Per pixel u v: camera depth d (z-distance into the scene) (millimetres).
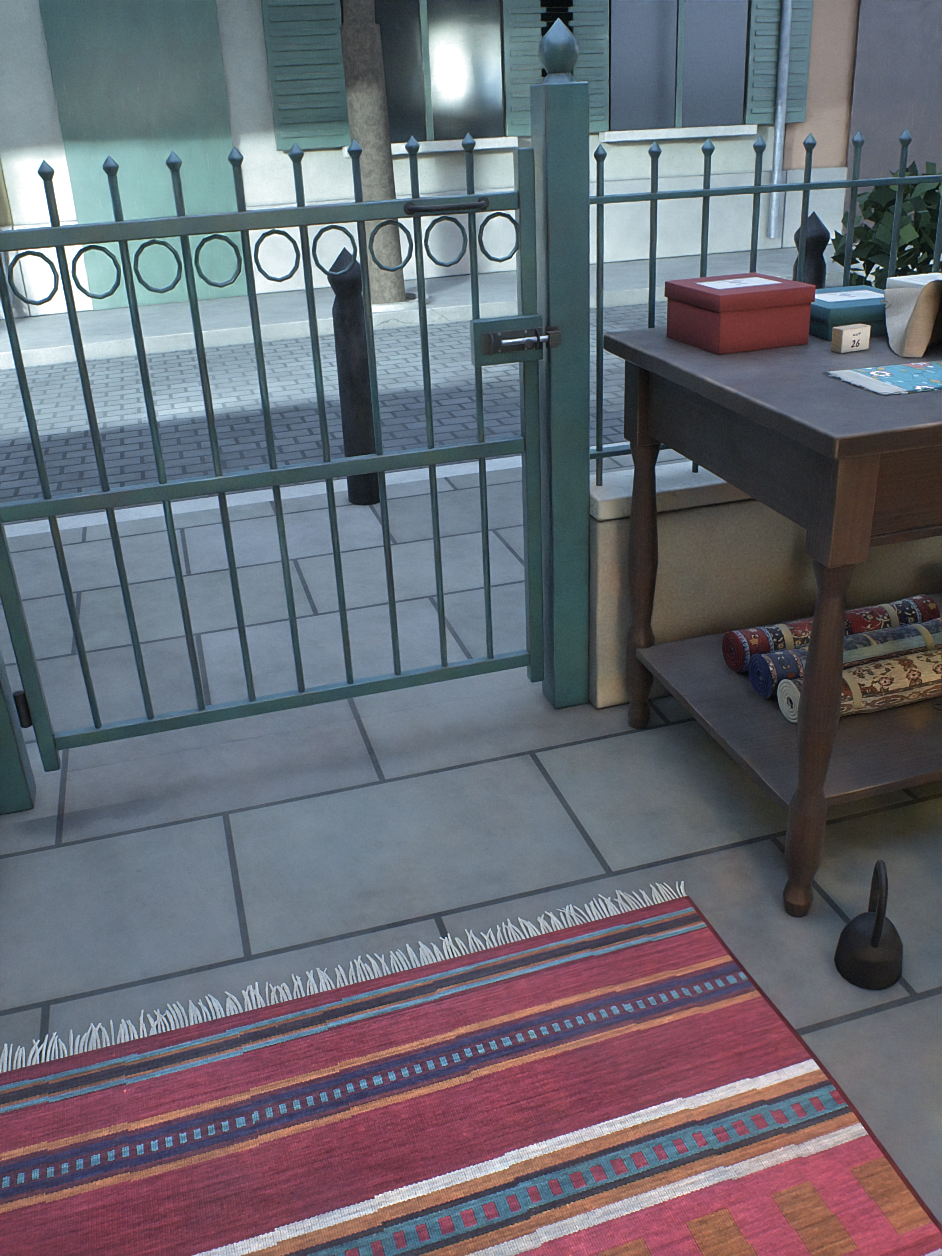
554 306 1934
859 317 1771
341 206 1791
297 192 1770
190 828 1966
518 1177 1287
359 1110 1386
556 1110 1373
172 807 2029
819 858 1630
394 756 2155
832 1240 1193
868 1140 1307
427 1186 1282
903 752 1743
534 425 2043
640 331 1915
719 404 1563
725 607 2266
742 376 1582
